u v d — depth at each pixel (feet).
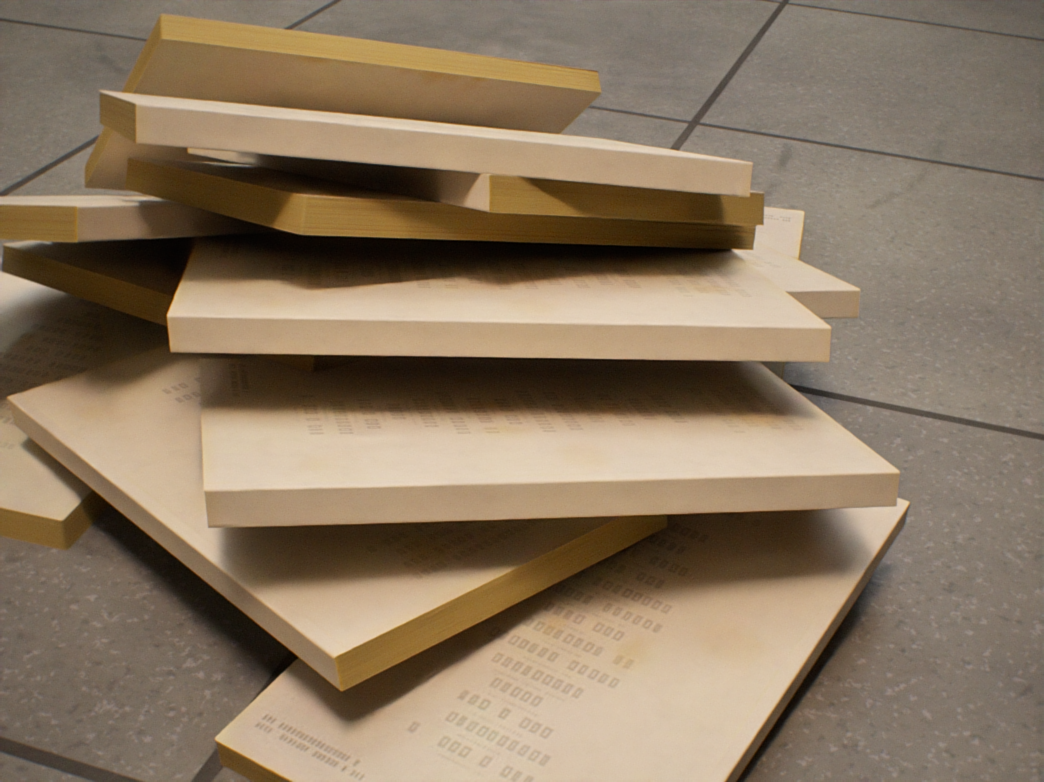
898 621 1.644
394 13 3.569
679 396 1.658
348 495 1.343
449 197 1.588
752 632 1.486
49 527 1.676
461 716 1.403
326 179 1.766
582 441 1.492
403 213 1.570
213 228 1.752
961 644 1.614
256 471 1.363
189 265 1.651
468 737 1.382
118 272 1.933
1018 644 1.617
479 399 1.609
